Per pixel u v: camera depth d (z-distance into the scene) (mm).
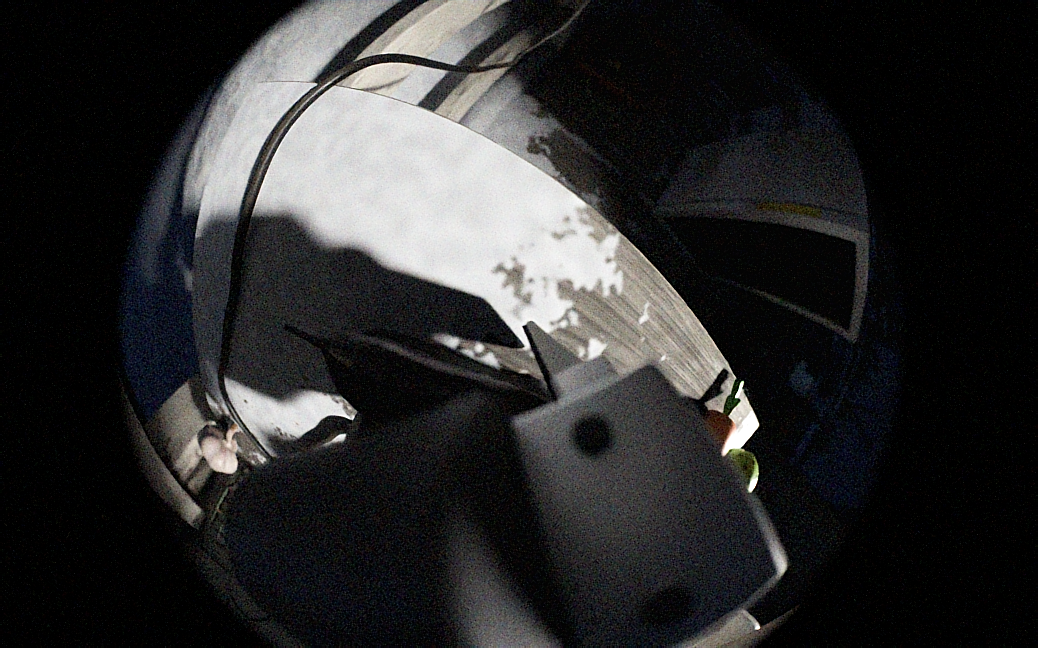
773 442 1378
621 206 780
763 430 1649
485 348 107
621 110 601
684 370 129
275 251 73
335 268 83
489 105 551
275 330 89
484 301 98
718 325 1061
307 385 104
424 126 65
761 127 358
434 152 71
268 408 108
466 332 102
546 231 89
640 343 116
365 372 71
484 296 97
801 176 164
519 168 77
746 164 347
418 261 88
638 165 709
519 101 580
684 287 949
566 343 110
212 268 63
